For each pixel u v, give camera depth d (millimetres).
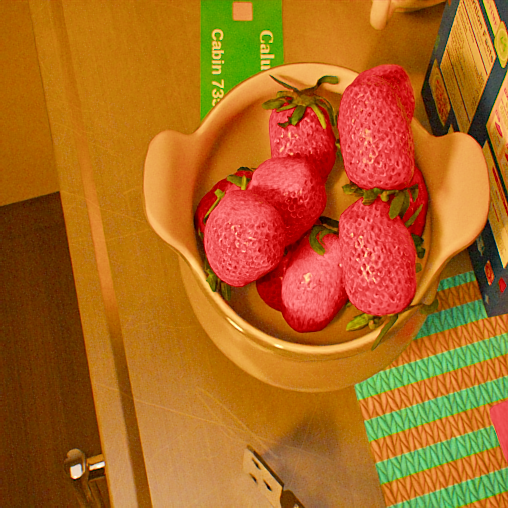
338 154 444
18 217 1514
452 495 468
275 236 391
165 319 498
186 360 490
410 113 427
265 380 431
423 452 476
